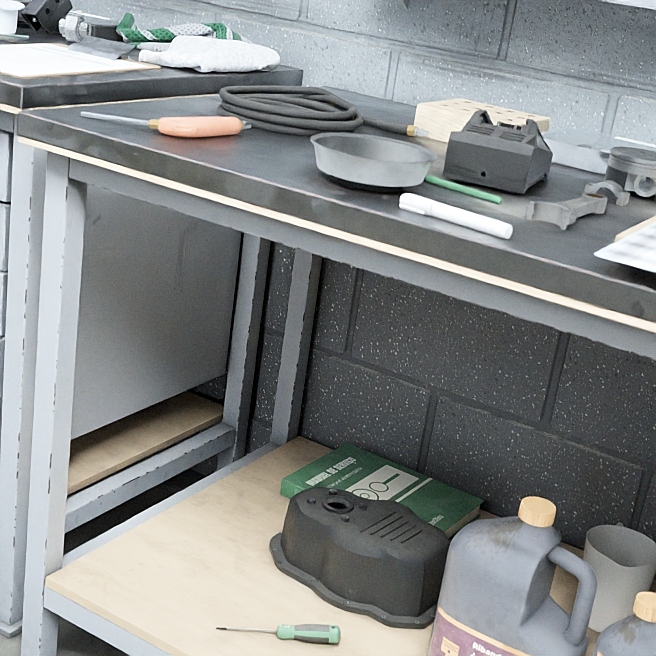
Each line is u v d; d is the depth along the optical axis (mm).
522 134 1347
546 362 1929
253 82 1922
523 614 1427
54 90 1527
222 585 1695
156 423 2188
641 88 1740
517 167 1322
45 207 1481
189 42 1880
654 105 1734
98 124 1402
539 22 1802
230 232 2099
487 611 1449
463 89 1897
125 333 1914
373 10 1954
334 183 1269
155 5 2202
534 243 1134
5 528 1763
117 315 1881
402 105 1927
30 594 1680
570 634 1443
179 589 1670
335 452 2104
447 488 2029
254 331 2200
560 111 1816
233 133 1449
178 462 2107
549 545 1420
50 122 1387
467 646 1478
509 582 1422
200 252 2034
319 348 2181
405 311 2055
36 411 1580
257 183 1241
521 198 1334
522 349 1948
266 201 1240
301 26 2041
